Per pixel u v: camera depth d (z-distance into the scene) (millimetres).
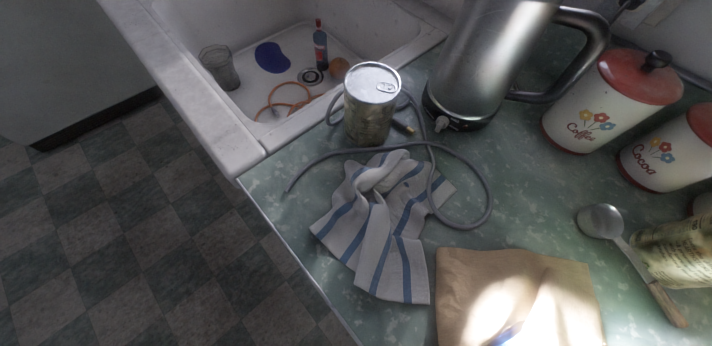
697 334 328
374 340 312
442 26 601
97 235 1233
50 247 1200
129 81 1431
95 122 1486
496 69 352
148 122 1551
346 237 368
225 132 439
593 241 380
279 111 739
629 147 428
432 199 388
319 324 1095
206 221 1283
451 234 377
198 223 1277
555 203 406
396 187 399
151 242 1227
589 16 292
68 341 1036
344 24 819
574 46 486
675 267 325
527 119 485
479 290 310
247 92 768
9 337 1035
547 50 522
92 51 1243
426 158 437
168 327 1070
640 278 357
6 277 1135
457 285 319
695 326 332
